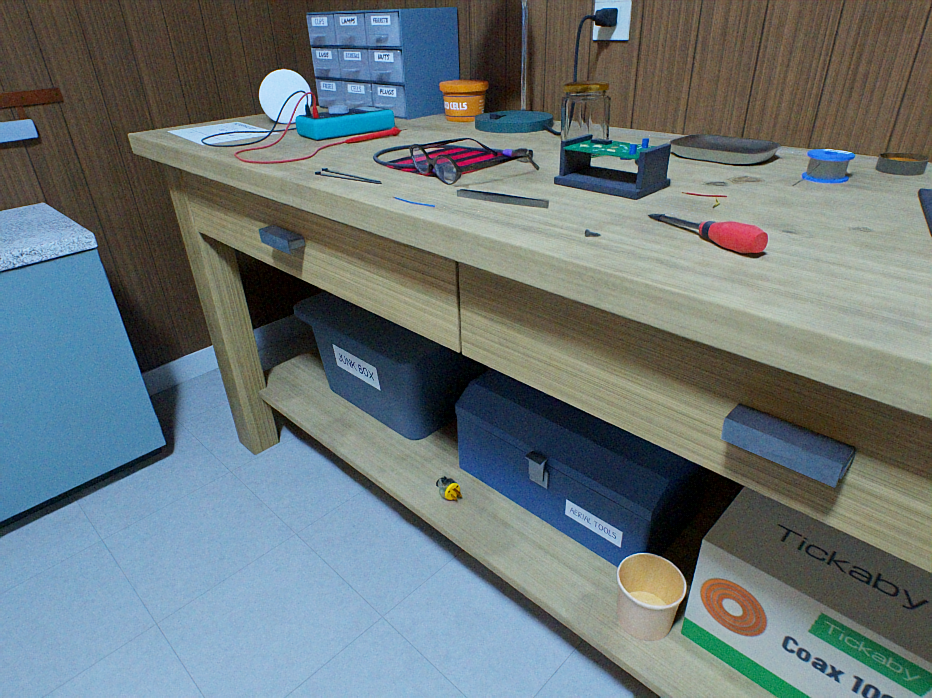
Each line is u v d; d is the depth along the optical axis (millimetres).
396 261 795
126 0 1462
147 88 1556
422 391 1237
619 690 999
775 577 735
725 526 808
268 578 1219
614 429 1016
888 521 467
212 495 1436
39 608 1174
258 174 884
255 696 1009
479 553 1033
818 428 478
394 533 1314
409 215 673
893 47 783
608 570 994
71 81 1437
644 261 526
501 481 1137
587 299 539
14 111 1379
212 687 1024
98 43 1450
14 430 1254
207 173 1008
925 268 494
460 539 1062
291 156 962
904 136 810
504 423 1080
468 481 1191
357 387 1369
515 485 1110
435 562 1242
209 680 1035
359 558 1257
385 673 1037
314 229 913
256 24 1698
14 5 1319
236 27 1663
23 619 1153
